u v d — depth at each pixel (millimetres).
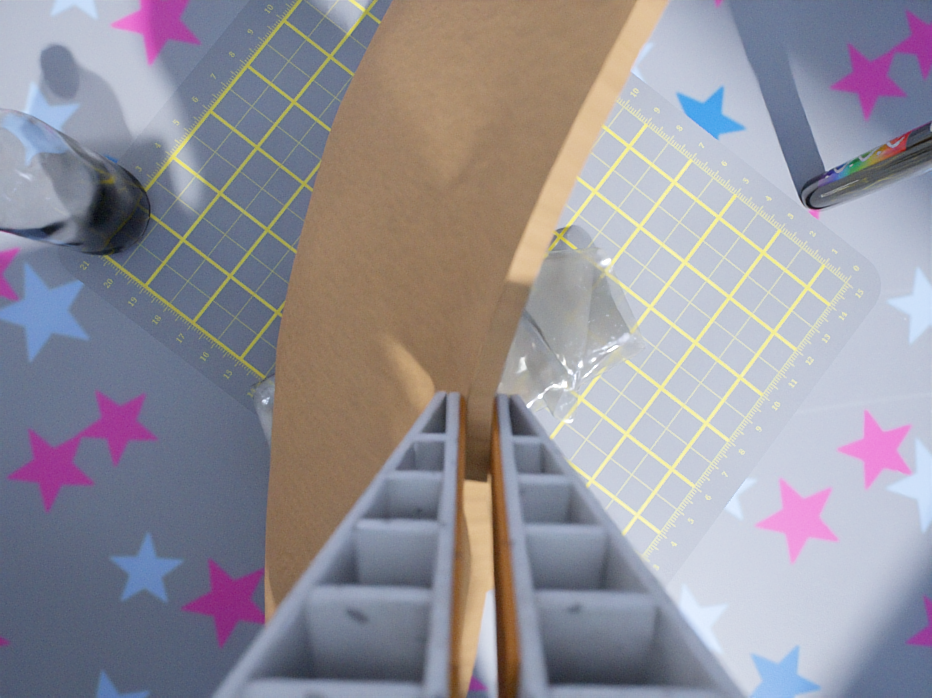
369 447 156
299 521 180
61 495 274
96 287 273
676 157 286
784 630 287
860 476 290
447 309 123
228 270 276
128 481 275
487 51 128
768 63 292
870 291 289
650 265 285
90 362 276
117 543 275
